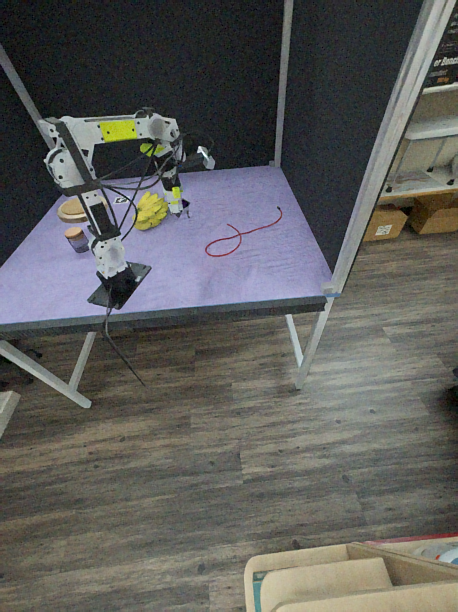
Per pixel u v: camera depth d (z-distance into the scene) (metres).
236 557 0.998
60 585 0.983
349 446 1.221
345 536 1.021
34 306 0.833
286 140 1.278
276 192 1.261
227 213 1.153
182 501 1.117
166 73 1.159
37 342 1.730
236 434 1.282
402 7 0.453
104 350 1.657
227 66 1.155
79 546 1.047
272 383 1.449
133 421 1.351
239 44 1.108
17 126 1.136
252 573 0.880
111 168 1.439
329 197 0.816
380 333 1.626
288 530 1.039
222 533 1.043
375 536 1.018
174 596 0.945
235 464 1.197
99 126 0.578
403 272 1.978
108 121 0.585
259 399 1.393
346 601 0.377
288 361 1.534
